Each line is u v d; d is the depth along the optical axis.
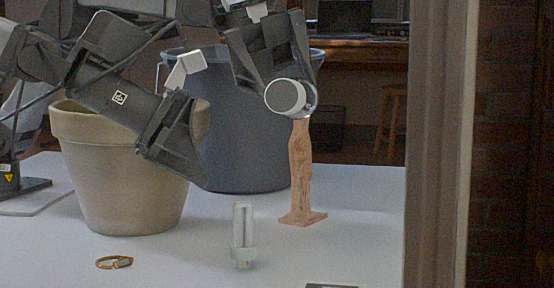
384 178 1.816
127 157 1.348
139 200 1.384
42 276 1.233
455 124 0.503
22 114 1.566
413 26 0.497
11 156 1.598
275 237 1.415
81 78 1.067
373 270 1.262
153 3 1.426
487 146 2.060
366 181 1.790
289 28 1.311
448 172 0.509
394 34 5.445
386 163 5.226
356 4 5.475
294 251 1.345
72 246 1.366
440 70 0.505
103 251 1.342
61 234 1.427
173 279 1.223
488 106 2.042
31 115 1.573
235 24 1.367
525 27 1.989
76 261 1.296
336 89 5.844
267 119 1.622
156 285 1.199
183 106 1.084
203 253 1.335
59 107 1.454
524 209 2.082
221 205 1.605
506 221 2.085
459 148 0.506
